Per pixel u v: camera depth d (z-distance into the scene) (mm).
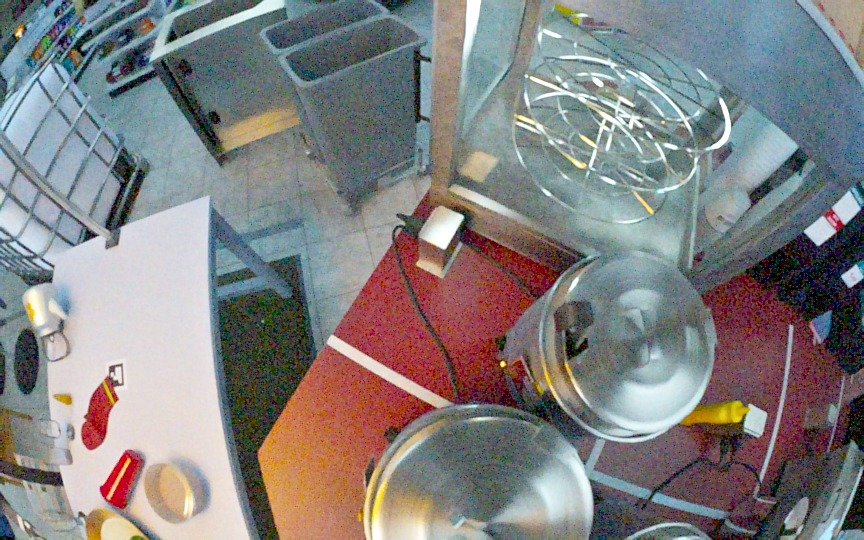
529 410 511
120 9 1947
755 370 626
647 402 361
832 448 423
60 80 1054
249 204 1853
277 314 1575
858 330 433
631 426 348
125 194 1773
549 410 456
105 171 1595
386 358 674
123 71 2298
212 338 740
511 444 349
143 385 673
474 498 324
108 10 1762
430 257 705
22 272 1315
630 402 363
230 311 1577
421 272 753
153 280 794
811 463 354
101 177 1565
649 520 346
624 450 580
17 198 905
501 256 769
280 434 604
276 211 1830
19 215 935
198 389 680
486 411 407
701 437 573
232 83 1616
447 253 686
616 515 401
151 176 1975
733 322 686
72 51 2527
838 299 506
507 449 346
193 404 664
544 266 758
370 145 1457
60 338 704
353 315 712
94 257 824
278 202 1856
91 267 809
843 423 450
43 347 653
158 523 522
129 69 2323
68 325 724
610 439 376
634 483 547
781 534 217
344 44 1208
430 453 345
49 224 1165
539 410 465
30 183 993
